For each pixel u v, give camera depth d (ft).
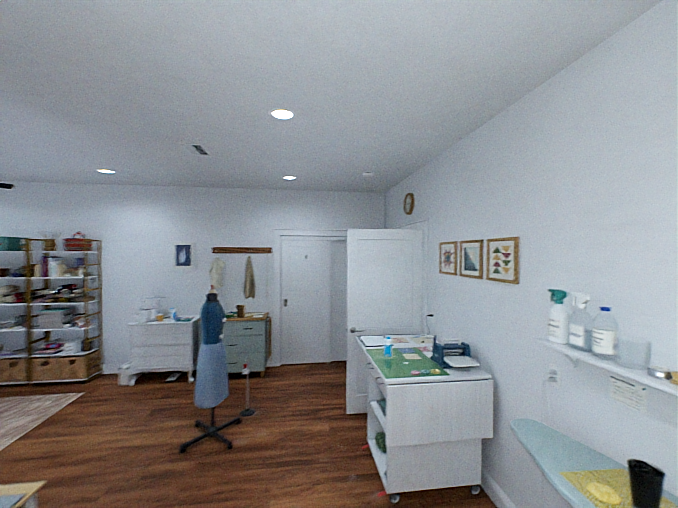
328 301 15.684
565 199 5.156
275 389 12.671
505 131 6.650
